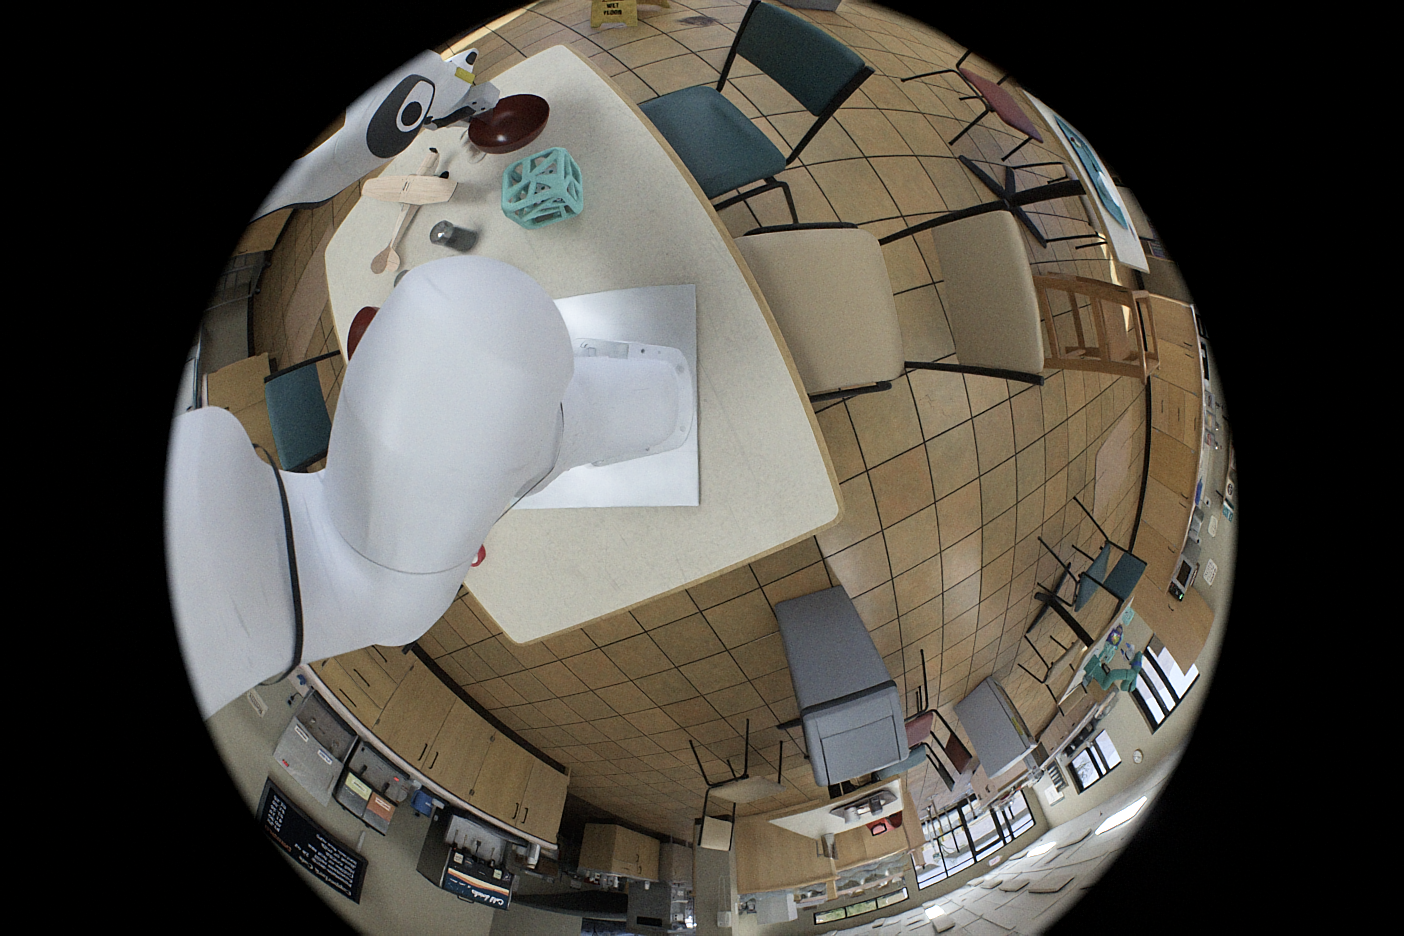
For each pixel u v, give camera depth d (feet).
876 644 5.604
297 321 2.369
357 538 0.301
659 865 10.431
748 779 5.385
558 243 1.139
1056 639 6.489
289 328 2.343
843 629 4.114
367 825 2.096
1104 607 6.325
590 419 1.020
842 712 3.075
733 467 1.627
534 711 6.666
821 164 2.406
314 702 2.832
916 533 4.587
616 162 0.951
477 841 4.225
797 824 4.572
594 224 1.110
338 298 0.995
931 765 9.553
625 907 10.712
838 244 1.866
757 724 6.653
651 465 1.577
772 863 7.902
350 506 0.277
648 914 7.855
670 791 8.707
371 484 0.271
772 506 1.714
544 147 0.847
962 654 6.020
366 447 0.247
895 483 4.244
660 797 9.045
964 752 3.678
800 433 1.552
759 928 14.290
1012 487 4.225
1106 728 5.390
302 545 0.232
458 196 0.905
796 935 12.256
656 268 1.225
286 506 0.190
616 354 1.186
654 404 1.228
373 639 0.343
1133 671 1.817
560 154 0.722
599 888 12.571
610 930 9.739
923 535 4.604
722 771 7.870
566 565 1.869
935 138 1.737
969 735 6.050
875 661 3.475
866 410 3.832
